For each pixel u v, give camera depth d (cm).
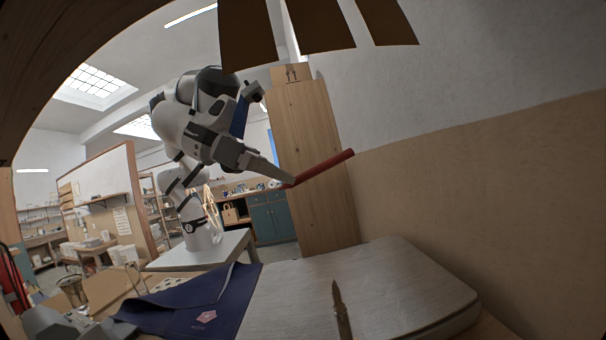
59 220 261.5
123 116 387.5
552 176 9.2
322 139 109.5
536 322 7.2
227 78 36.1
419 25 23.2
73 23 7.7
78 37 10.0
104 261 219.2
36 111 12.9
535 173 11.5
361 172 81.8
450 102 23.3
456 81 20.7
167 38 250.4
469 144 21.6
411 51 28.1
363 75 52.8
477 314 14.5
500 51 12.0
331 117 109.5
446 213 29.6
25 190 153.7
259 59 14.4
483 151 19.2
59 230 239.6
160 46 261.2
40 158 219.4
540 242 10.3
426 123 30.9
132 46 223.5
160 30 224.3
